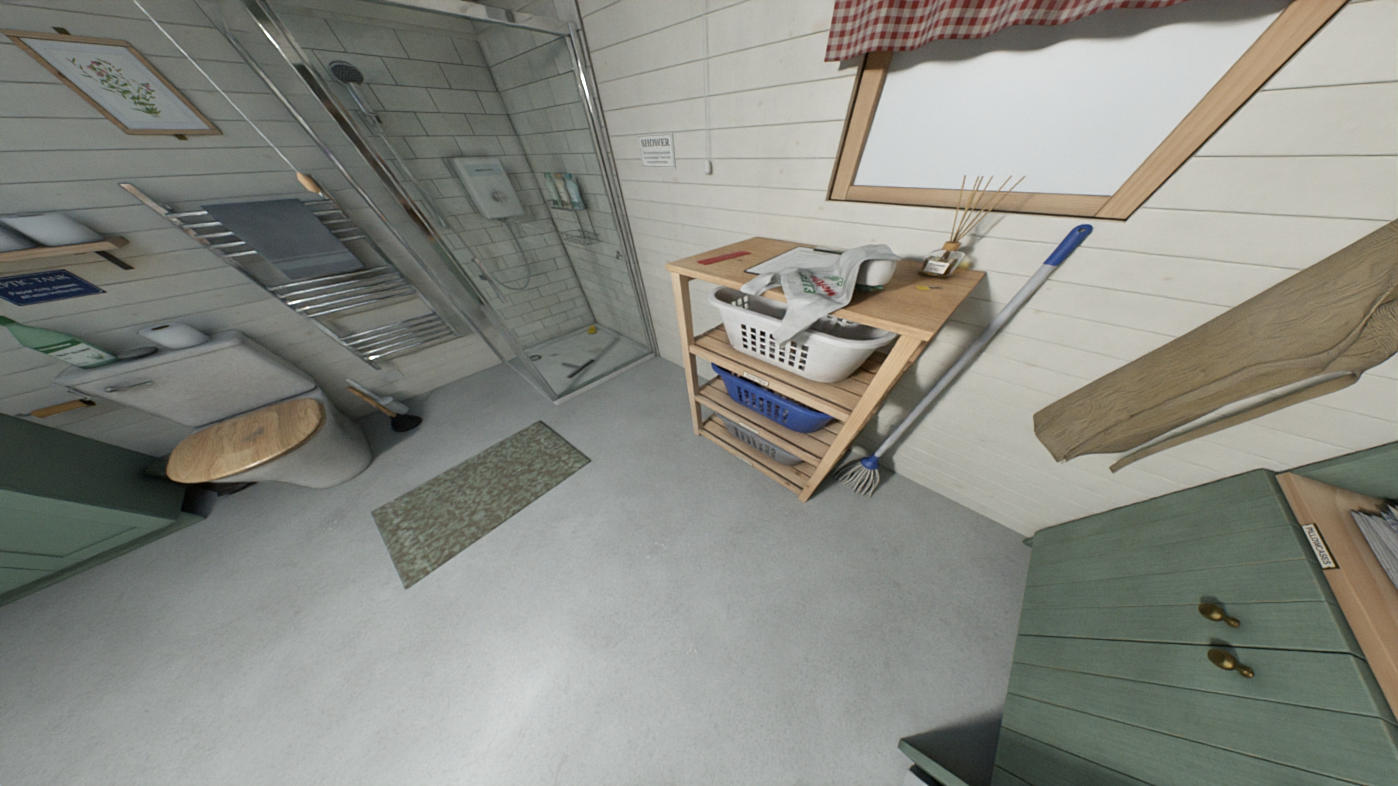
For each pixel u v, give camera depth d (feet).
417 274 5.491
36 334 3.290
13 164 2.962
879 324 1.881
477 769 2.564
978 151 2.216
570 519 4.280
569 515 4.327
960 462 3.846
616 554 3.894
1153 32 1.576
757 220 3.498
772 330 2.799
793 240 3.375
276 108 3.728
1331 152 1.411
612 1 2.987
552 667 3.058
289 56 2.335
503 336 4.642
